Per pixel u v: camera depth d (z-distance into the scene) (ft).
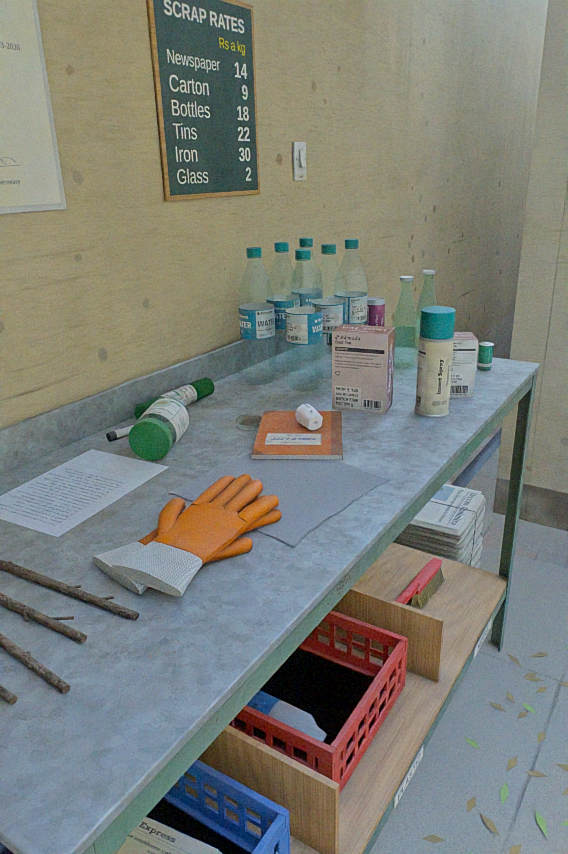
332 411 4.061
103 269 3.860
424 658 4.600
